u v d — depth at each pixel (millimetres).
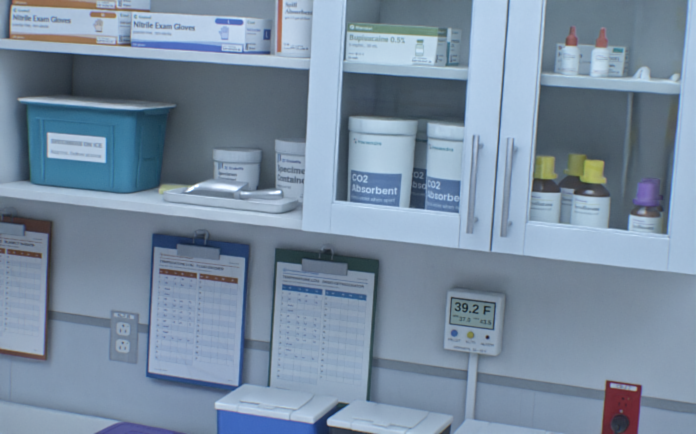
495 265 2573
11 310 2947
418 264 2628
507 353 2585
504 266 2567
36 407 2957
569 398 2551
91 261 2887
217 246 2758
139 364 2874
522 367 2578
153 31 2457
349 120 2367
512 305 2570
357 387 2677
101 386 2913
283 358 2728
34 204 2921
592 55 2216
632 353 2500
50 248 2900
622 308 2497
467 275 2595
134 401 2889
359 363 2671
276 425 2530
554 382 2559
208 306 2777
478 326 2549
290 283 2708
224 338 2771
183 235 2802
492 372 2600
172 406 2857
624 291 2492
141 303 2856
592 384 2533
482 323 2546
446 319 2573
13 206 2941
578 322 2529
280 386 2736
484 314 2542
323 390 2704
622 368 2510
